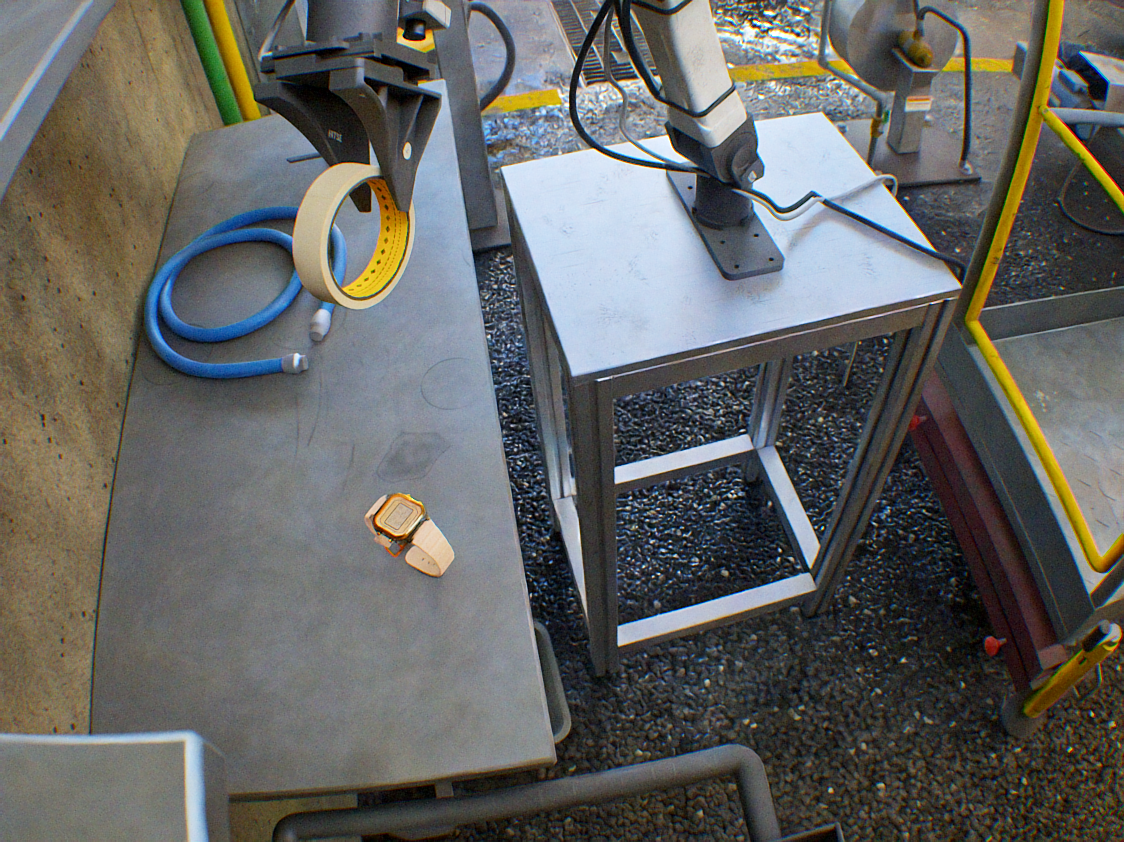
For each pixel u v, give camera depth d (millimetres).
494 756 569
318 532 696
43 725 527
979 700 1356
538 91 2680
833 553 1292
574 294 870
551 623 1557
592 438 903
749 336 817
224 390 805
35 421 620
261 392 799
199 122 1170
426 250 901
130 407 805
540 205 964
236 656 631
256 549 691
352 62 430
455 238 909
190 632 646
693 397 1850
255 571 678
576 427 871
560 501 1558
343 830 579
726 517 1659
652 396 1862
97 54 797
